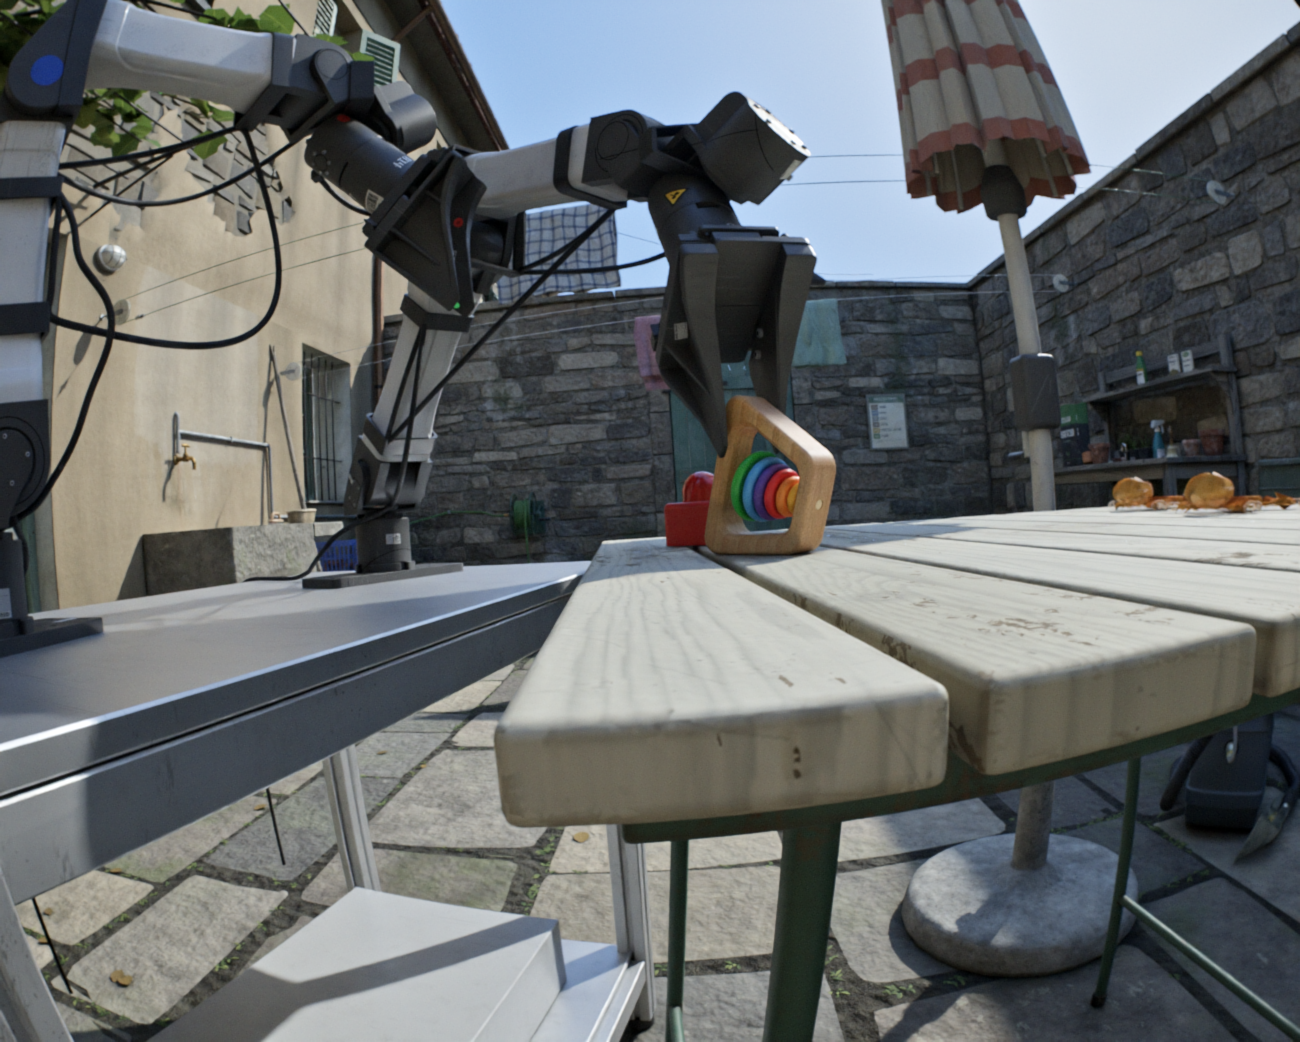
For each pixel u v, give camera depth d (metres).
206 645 0.367
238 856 1.469
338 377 5.524
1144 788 1.433
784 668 0.133
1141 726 0.110
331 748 0.344
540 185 0.576
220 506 3.641
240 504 3.857
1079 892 0.979
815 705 0.109
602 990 0.817
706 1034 0.890
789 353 0.435
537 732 0.108
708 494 0.582
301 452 4.663
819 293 5.909
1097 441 4.045
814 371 5.933
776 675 0.128
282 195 4.232
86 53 0.314
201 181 3.275
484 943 0.780
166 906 1.173
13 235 0.315
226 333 3.691
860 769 0.109
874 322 5.900
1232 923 0.799
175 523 3.205
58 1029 0.145
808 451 0.399
